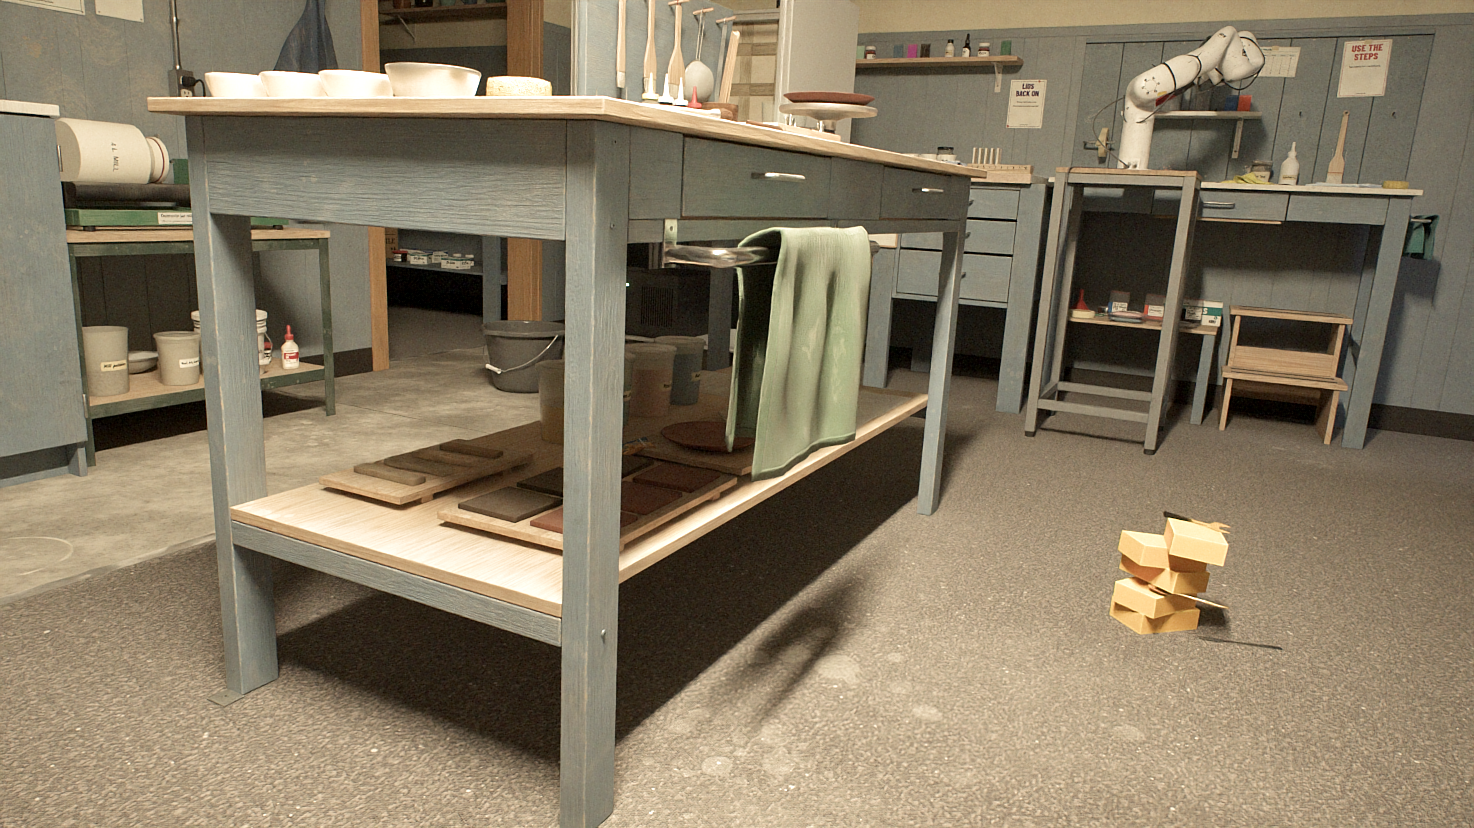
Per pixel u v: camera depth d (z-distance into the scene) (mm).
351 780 1259
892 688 1568
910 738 1424
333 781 1255
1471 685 1677
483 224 1072
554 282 4897
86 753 1289
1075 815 1261
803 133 1593
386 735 1365
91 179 2555
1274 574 2160
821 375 1399
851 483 2696
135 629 1641
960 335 4484
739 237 1295
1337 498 2786
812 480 2706
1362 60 3577
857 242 1419
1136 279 4088
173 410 3131
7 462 2314
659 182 1100
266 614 1465
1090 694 1580
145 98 2979
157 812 1178
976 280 3699
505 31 5389
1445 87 3493
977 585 2013
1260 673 1683
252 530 1366
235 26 3202
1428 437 3665
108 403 2528
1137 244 4063
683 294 3566
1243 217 3456
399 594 1244
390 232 5559
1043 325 3263
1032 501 2612
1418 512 2687
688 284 3588
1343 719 1540
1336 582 2130
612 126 1005
